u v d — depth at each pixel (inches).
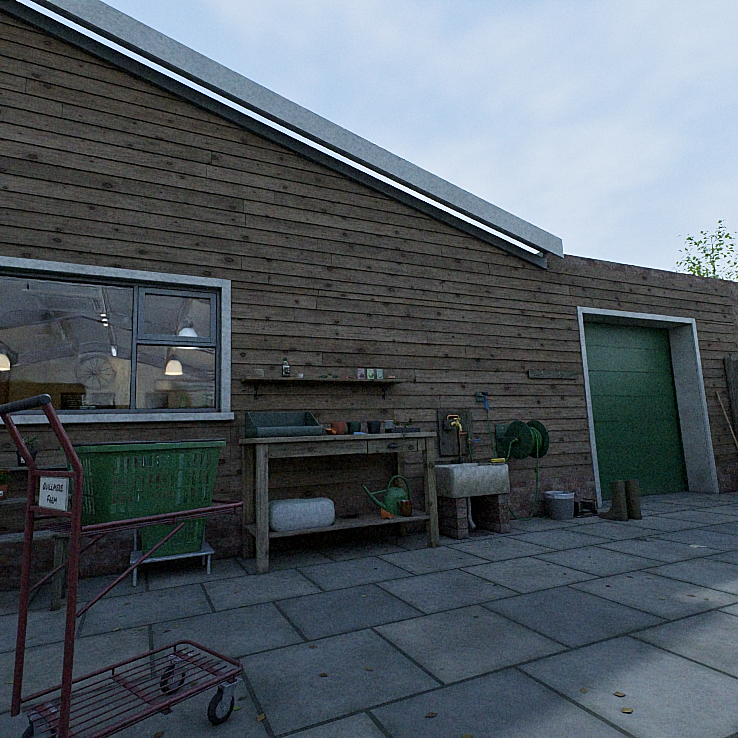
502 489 166.20
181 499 60.99
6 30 140.51
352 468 165.71
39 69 142.64
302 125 166.05
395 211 187.80
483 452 189.37
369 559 136.07
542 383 207.09
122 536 134.05
